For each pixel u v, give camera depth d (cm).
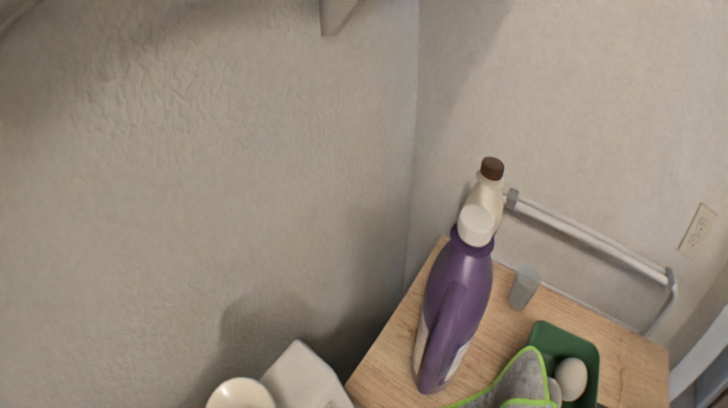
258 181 32.0
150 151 19.5
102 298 17.1
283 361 24.2
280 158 34.0
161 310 23.8
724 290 16.7
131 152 17.8
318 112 37.3
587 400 27.1
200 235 26.7
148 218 20.8
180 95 20.6
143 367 22.1
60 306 12.6
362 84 43.7
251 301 36.3
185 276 26.0
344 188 48.3
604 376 32.0
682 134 23.8
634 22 24.4
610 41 29.3
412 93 59.7
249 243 33.4
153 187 20.6
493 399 34.1
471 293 25.8
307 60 32.6
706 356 19.3
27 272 9.2
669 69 22.2
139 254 20.5
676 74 21.3
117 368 18.9
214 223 28.0
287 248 40.1
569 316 43.1
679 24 17.2
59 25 8.4
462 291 25.0
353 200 52.0
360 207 55.0
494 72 47.5
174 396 26.7
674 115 24.2
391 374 40.4
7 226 7.0
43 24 6.9
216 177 26.8
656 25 21.2
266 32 26.3
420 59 56.7
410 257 89.4
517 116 48.3
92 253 15.8
